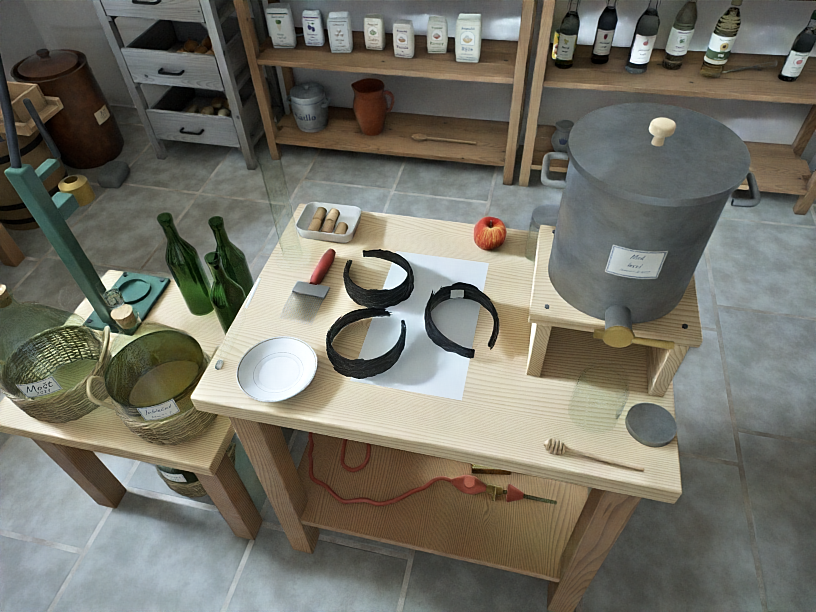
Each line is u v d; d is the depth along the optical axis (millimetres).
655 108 829
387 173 2754
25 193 1183
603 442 919
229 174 2797
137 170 2847
